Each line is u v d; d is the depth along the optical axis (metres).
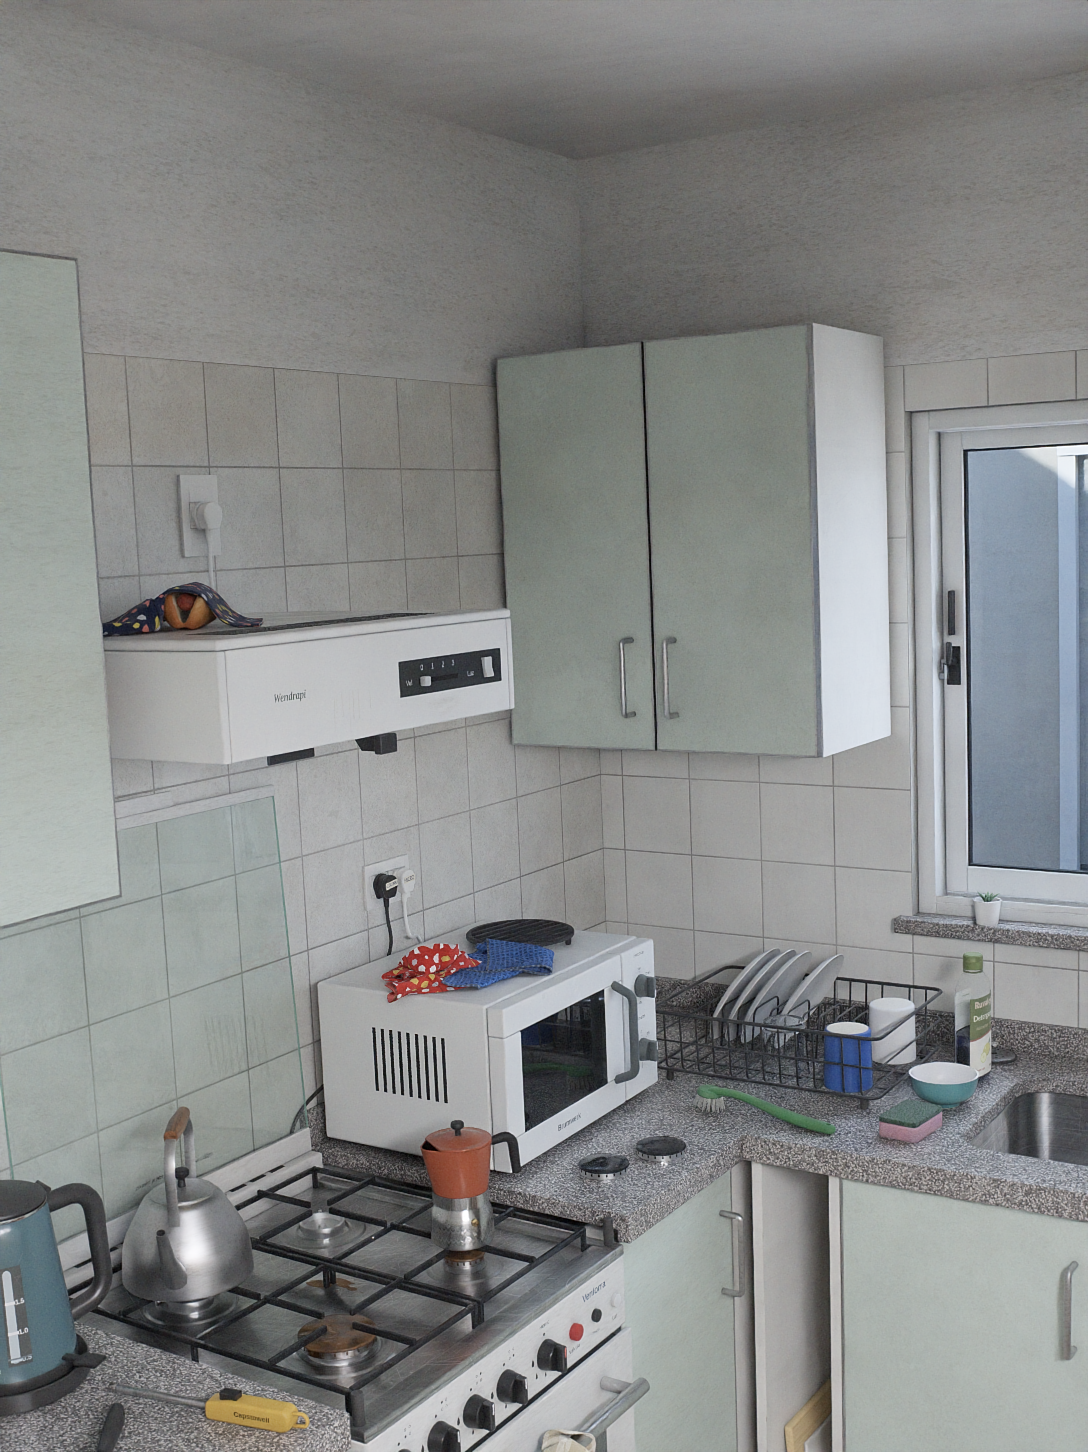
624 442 2.845
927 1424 2.484
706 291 3.088
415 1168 2.492
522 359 2.937
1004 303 2.789
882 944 3.057
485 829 3.018
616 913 3.368
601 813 3.355
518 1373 2.034
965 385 2.843
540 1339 2.102
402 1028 2.492
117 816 2.262
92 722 1.810
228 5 2.180
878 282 2.905
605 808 3.351
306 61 2.457
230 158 2.421
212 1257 2.086
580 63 2.533
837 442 2.744
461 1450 1.964
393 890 2.745
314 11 2.223
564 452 2.913
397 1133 2.523
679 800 3.255
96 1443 1.744
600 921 3.365
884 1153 2.469
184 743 1.829
